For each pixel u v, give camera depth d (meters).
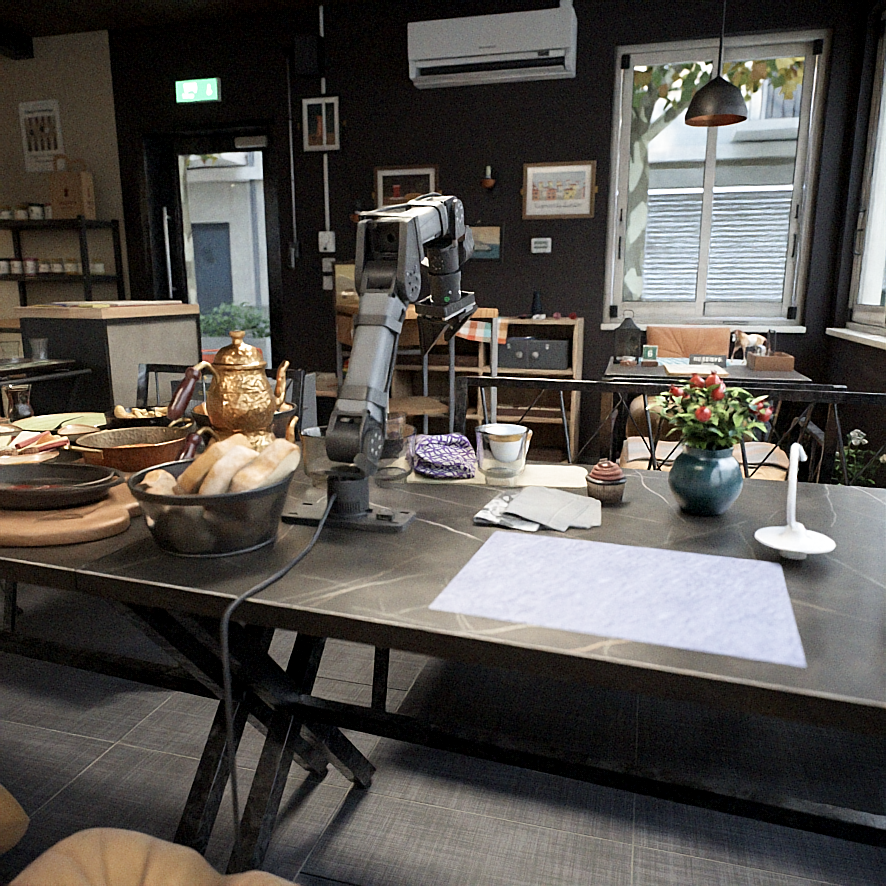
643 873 1.367
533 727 1.821
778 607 0.779
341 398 1.061
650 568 0.887
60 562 0.906
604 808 1.538
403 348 4.392
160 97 4.690
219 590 0.823
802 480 3.818
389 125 4.330
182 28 4.557
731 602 0.791
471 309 1.394
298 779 1.629
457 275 1.342
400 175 4.361
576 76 4.001
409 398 4.013
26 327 2.749
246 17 4.433
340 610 0.773
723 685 0.641
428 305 1.354
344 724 1.241
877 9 3.441
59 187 4.747
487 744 1.154
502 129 4.162
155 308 2.926
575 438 4.165
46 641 1.485
